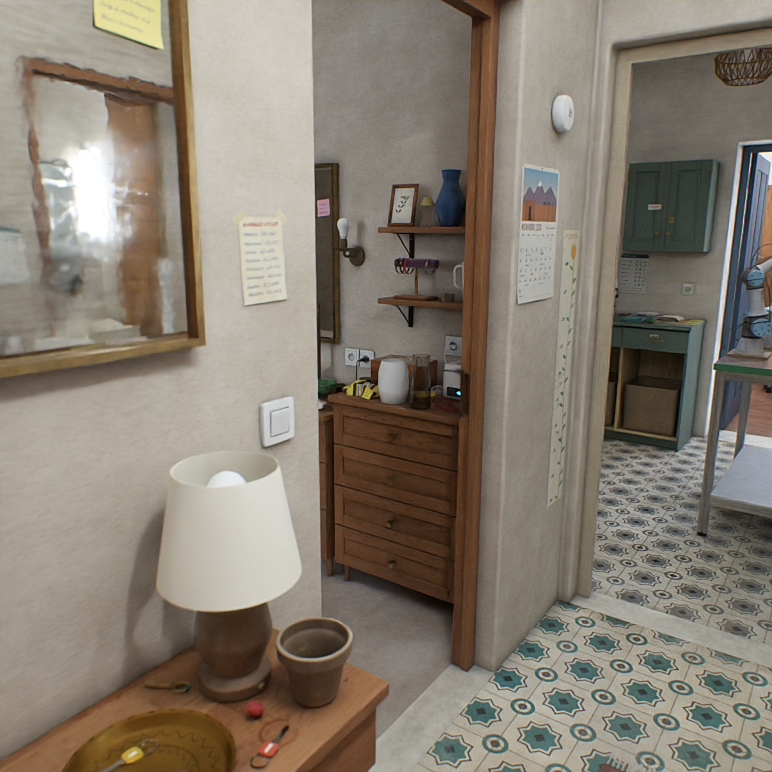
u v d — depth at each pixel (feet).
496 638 7.584
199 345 3.446
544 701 7.198
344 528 9.331
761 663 7.866
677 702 7.198
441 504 8.301
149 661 3.571
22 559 2.926
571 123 7.059
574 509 8.864
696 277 16.224
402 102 9.276
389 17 9.162
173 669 3.564
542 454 7.999
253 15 3.576
